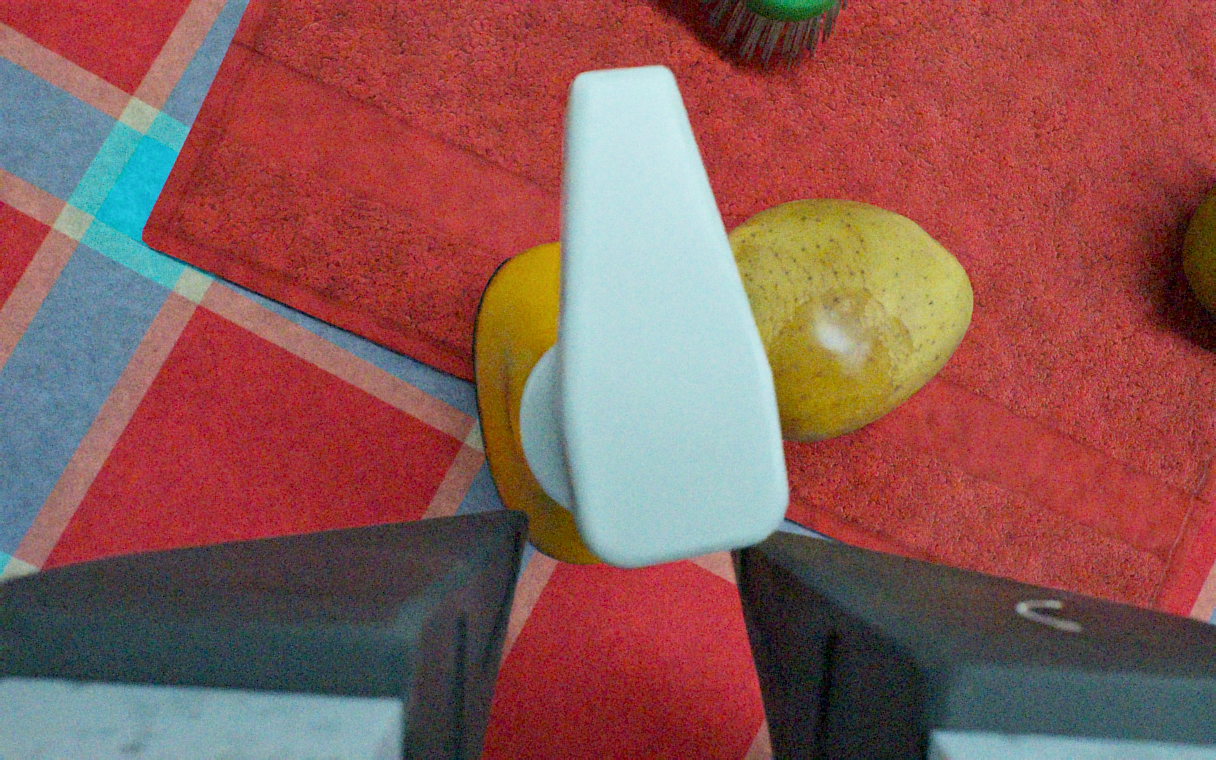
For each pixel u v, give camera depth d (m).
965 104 0.247
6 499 0.205
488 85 0.222
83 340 0.208
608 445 0.061
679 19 0.231
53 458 0.207
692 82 0.232
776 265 0.184
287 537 0.061
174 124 0.211
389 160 0.217
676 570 0.236
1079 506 0.255
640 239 0.062
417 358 0.219
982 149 0.248
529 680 0.229
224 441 0.214
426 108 0.219
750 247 0.191
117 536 0.210
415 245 0.219
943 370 0.247
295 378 0.217
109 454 0.209
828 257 0.181
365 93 0.216
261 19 0.211
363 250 0.216
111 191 0.209
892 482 0.244
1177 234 0.261
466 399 0.225
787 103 0.237
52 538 0.207
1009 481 0.251
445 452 0.224
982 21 0.248
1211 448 0.264
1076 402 0.255
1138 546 0.259
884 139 0.243
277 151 0.212
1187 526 0.262
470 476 0.225
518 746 0.228
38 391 0.206
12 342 0.205
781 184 0.237
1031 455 0.252
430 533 0.068
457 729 0.055
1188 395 0.262
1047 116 0.252
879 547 0.243
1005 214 0.250
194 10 0.212
